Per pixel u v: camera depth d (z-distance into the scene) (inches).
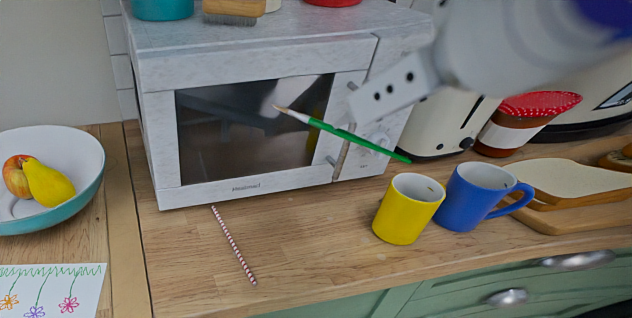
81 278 21.27
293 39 19.06
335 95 21.15
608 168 25.93
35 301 20.17
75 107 33.14
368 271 21.37
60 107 32.83
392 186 21.04
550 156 27.89
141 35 19.64
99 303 20.03
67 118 33.73
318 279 21.00
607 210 23.54
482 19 8.59
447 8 10.35
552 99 27.34
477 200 21.38
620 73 27.96
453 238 23.17
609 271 31.15
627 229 23.38
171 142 20.93
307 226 24.17
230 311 19.96
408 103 11.17
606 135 30.30
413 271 21.40
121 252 22.74
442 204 23.26
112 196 26.76
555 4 7.91
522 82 9.00
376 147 15.67
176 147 21.25
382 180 27.60
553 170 24.99
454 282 27.74
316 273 21.32
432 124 26.21
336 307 26.79
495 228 23.75
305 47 18.62
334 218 24.68
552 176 24.55
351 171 26.14
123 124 34.48
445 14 10.43
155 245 23.13
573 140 30.04
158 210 25.59
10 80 30.17
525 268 28.63
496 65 8.78
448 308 32.36
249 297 20.15
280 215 25.00
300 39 19.05
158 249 22.88
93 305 19.92
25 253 22.79
